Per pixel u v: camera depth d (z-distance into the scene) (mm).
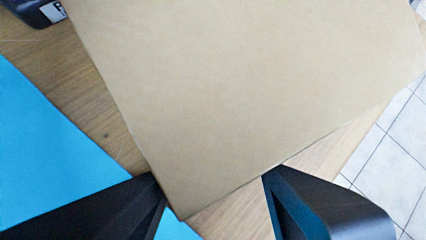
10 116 200
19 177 190
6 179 187
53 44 228
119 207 75
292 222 110
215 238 219
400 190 1256
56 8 222
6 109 201
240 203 235
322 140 283
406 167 1312
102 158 210
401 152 1332
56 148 203
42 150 199
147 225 95
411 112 1445
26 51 219
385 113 1382
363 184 1201
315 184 100
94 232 62
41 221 64
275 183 113
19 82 210
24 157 194
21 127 200
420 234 1212
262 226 234
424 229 1228
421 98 1506
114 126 222
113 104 228
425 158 1370
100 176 206
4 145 193
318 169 270
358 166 1224
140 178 97
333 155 281
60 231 61
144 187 90
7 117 199
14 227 61
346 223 73
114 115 225
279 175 109
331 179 271
